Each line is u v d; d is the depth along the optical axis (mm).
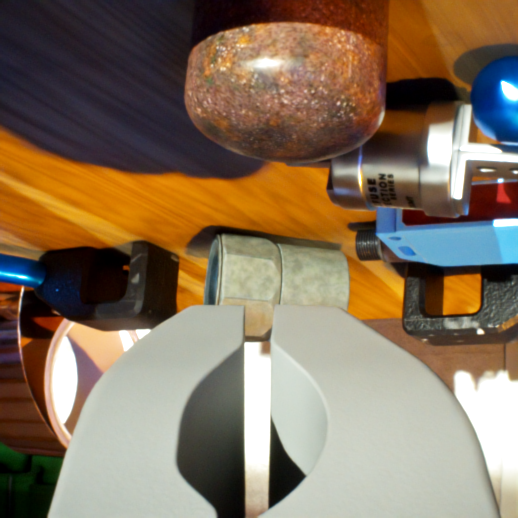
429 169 193
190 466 143
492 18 172
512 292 320
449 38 182
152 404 136
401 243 280
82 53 202
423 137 193
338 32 142
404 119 198
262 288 319
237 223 324
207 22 148
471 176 206
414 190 199
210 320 174
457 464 122
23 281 376
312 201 294
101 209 320
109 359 519
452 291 399
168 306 361
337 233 326
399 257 296
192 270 399
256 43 140
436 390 141
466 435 129
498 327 319
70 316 365
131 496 116
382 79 150
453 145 192
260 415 1941
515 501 1568
